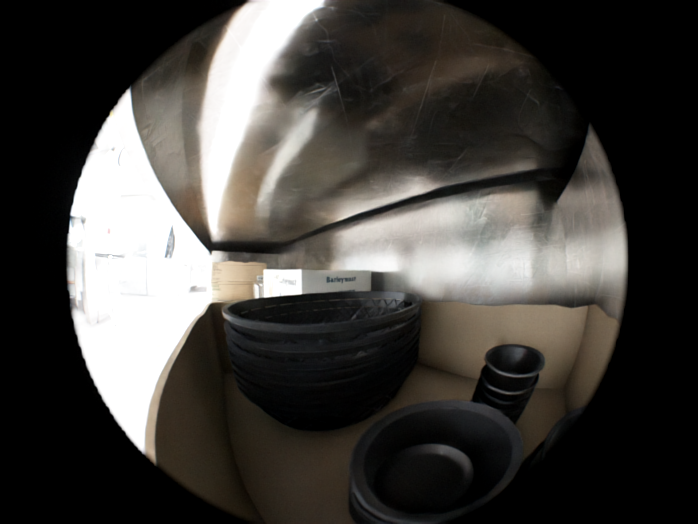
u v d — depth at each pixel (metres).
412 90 0.093
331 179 0.277
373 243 0.479
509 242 0.217
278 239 0.815
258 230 0.612
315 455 0.078
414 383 0.189
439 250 0.333
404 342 0.133
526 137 0.087
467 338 0.187
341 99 0.112
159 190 0.097
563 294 0.121
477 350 0.171
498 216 0.232
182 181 0.155
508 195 0.210
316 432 0.109
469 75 0.053
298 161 0.217
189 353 0.068
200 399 0.057
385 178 0.270
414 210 0.380
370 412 0.126
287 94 0.098
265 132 0.146
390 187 0.303
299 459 0.071
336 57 0.063
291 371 0.094
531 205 0.174
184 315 1.669
